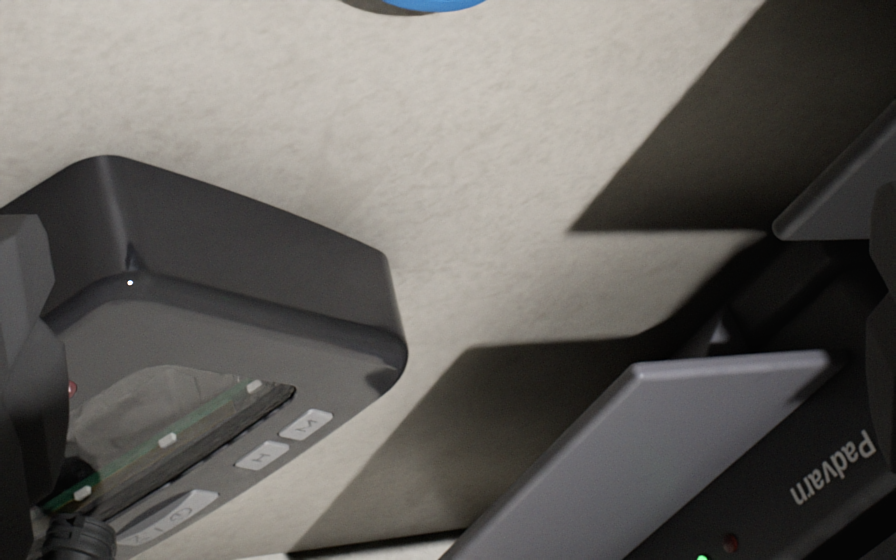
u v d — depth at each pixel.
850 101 0.365
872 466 0.372
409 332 0.383
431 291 0.370
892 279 0.089
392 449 0.436
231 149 0.298
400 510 0.474
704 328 0.420
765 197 0.390
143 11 0.259
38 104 0.269
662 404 0.359
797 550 0.391
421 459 0.448
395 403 0.413
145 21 0.261
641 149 0.350
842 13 0.333
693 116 0.346
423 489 0.467
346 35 0.282
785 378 0.372
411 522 0.485
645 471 0.391
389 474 0.449
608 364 0.439
